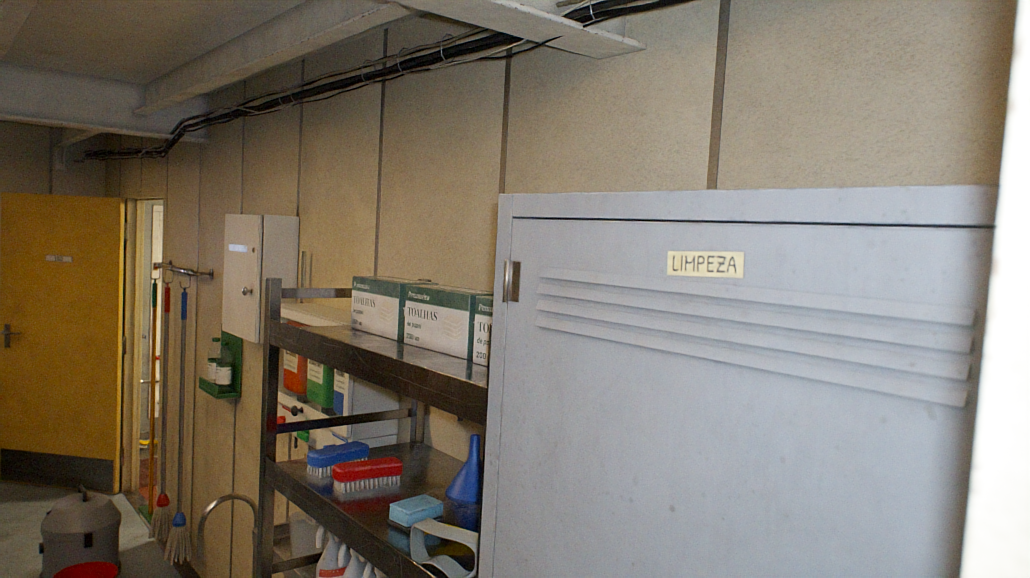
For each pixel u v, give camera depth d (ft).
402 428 6.982
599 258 2.704
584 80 5.090
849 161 3.653
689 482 2.393
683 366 2.411
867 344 1.947
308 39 6.038
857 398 1.967
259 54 7.341
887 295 1.907
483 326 4.557
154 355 12.893
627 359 2.600
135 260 15.956
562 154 5.263
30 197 15.891
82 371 15.960
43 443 16.208
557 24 4.225
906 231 1.869
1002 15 3.140
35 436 16.227
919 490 1.846
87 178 17.442
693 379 2.380
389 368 4.236
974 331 1.750
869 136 3.577
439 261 6.489
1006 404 0.784
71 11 7.242
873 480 1.934
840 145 3.688
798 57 3.862
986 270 1.730
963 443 1.769
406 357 4.717
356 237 7.702
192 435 12.182
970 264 1.757
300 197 8.809
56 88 10.236
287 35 6.794
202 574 11.793
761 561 2.190
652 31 4.622
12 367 16.207
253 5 6.712
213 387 10.283
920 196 1.843
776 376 2.152
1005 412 0.785
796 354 2.103
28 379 16.166
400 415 6.550
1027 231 0.769
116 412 15.899
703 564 2.350
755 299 2.187
